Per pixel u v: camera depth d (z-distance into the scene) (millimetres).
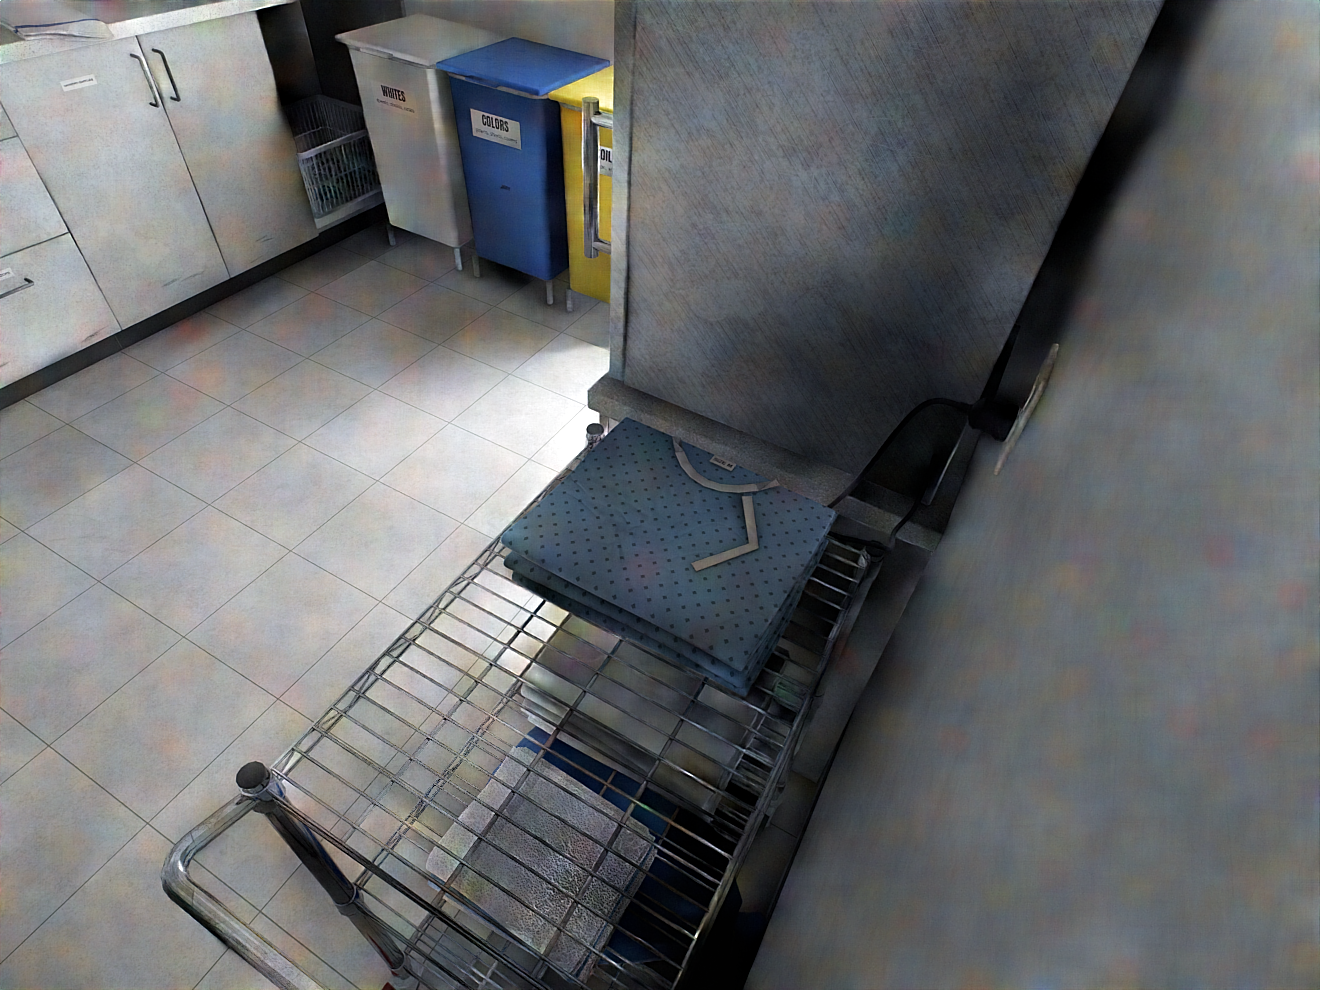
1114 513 260
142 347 2443
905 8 675
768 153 818
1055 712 229
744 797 1519
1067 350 599
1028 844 203
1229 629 145
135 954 1258
